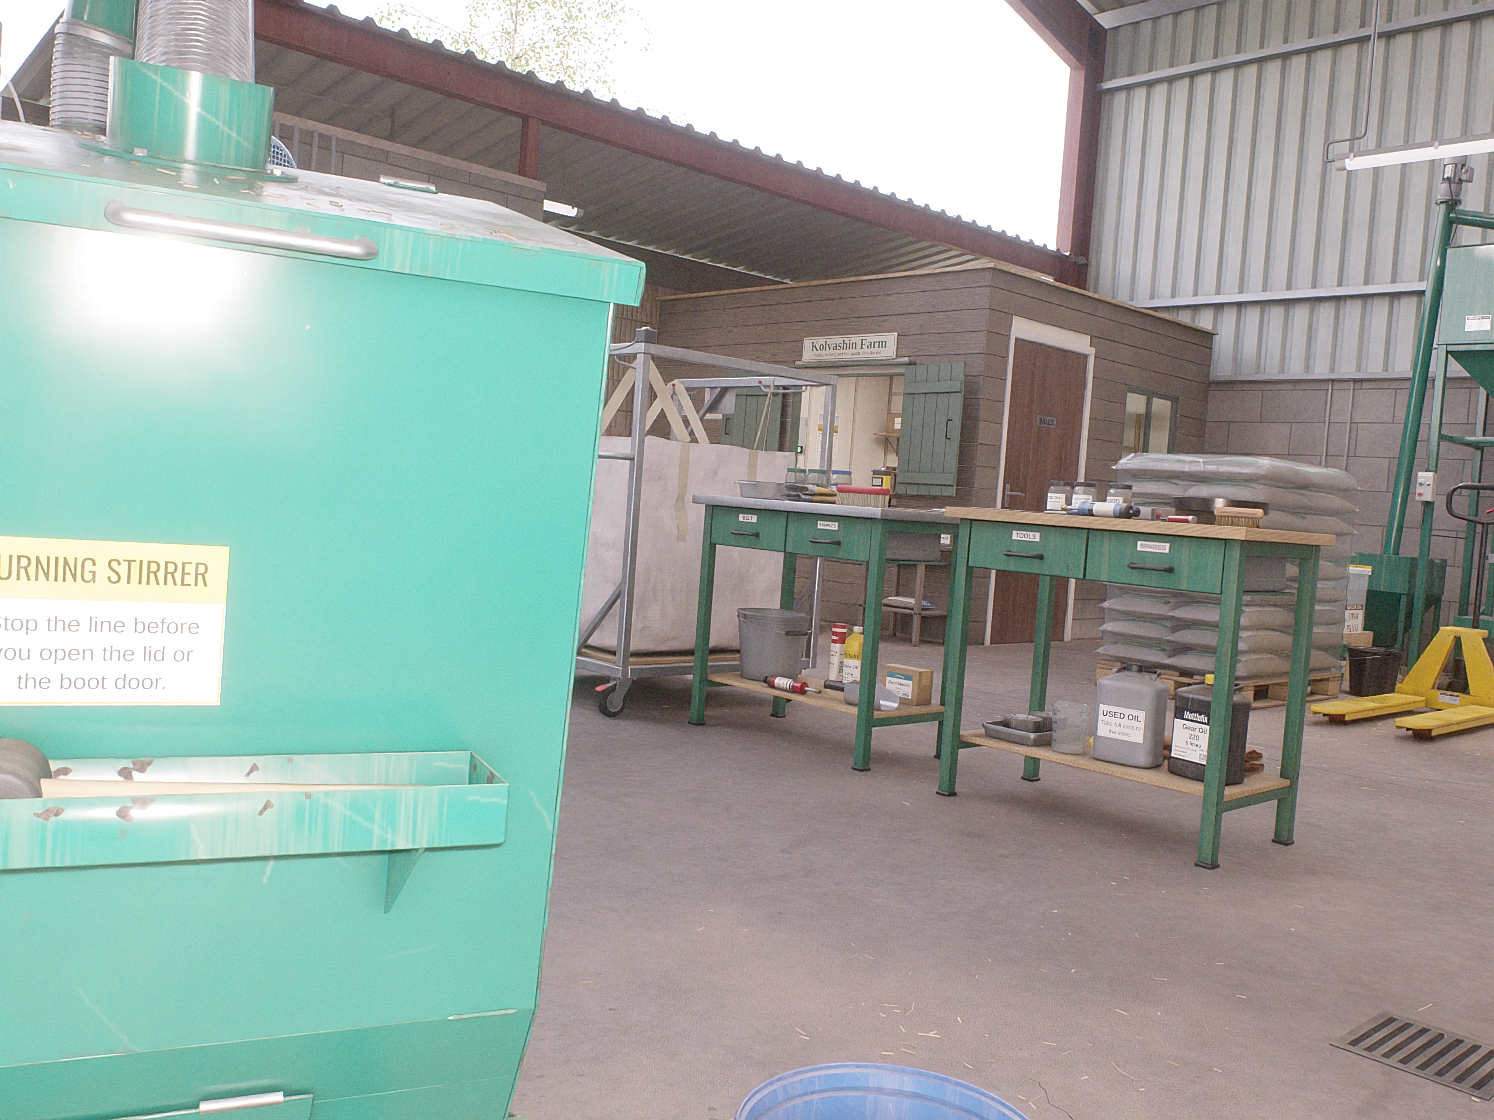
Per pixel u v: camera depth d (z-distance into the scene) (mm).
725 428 9691
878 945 2488
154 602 906
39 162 850
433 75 6976
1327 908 2955
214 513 913
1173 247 10763
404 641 990
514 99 7335
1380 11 9550
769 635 4645
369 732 992
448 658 1008
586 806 3402
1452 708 6467
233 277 888
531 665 1039
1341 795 4288
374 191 1230
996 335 8202
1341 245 9739
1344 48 9743
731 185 9170
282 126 6337
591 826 3206
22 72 7134
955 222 10103
